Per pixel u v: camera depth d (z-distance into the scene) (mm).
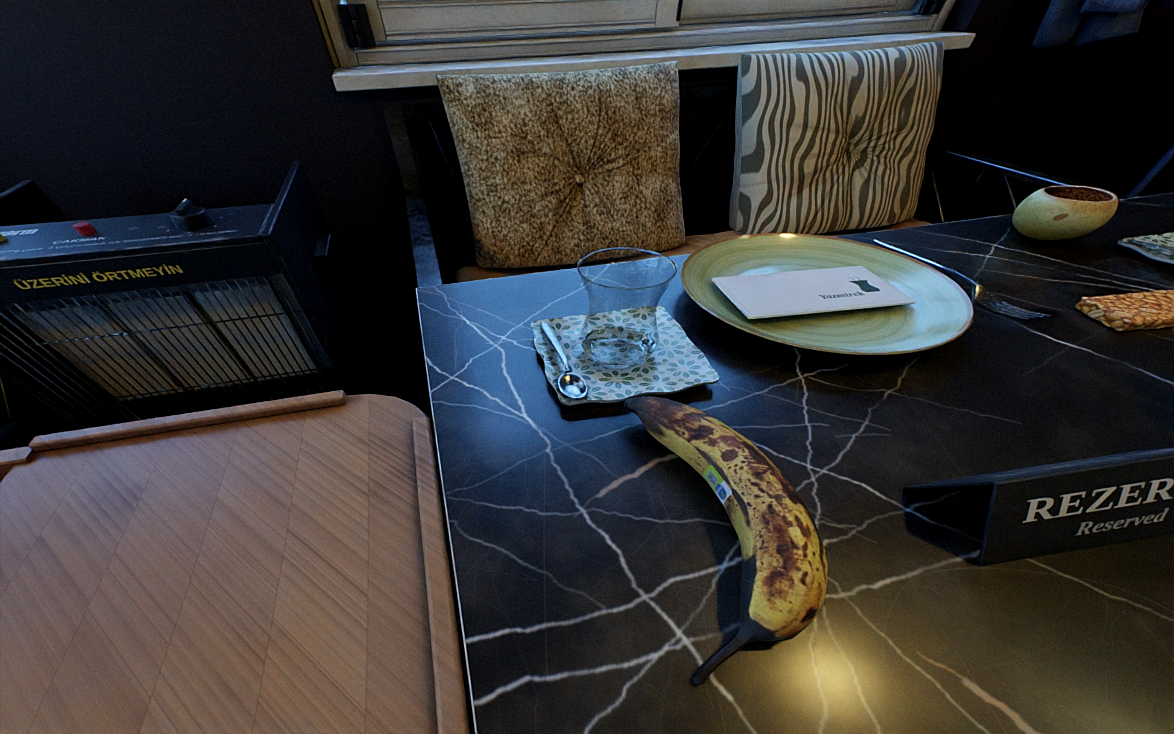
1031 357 383
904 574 250
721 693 211
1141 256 505
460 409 354
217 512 299
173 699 222
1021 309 430
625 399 347
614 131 893
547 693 213
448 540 281
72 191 948
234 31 823
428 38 933
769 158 989
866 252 489
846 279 454
